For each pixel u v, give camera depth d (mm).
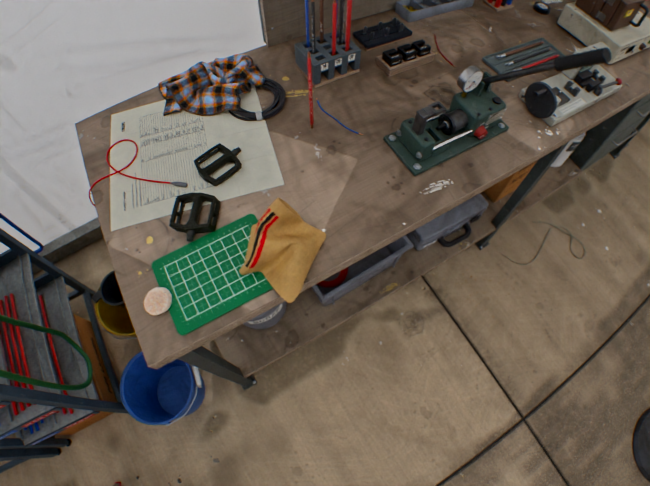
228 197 811
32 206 1423
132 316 686
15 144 1171
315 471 1326
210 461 1328
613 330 1584
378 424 1411
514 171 894
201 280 720
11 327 1015
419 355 1538
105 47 1110
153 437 1357
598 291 1675
